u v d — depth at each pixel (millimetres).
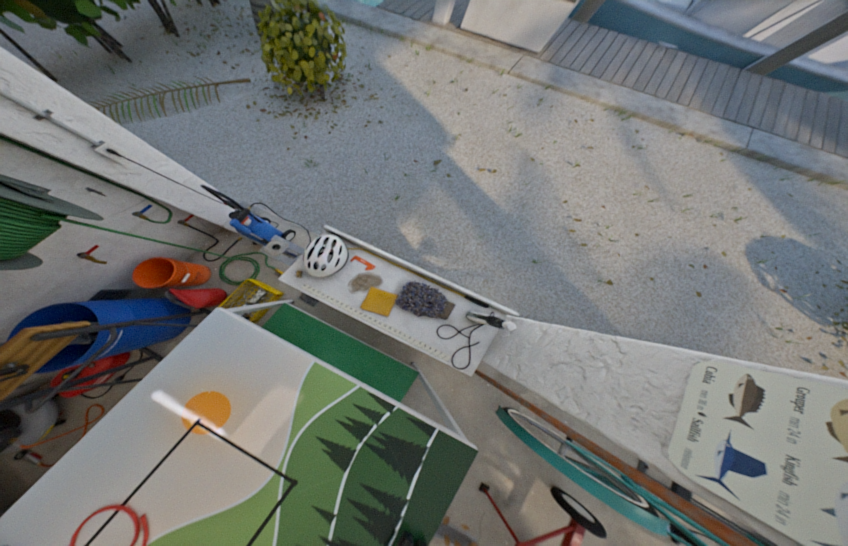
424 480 708
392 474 711
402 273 911
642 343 460
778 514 241
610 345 509
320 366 803
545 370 598
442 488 703
